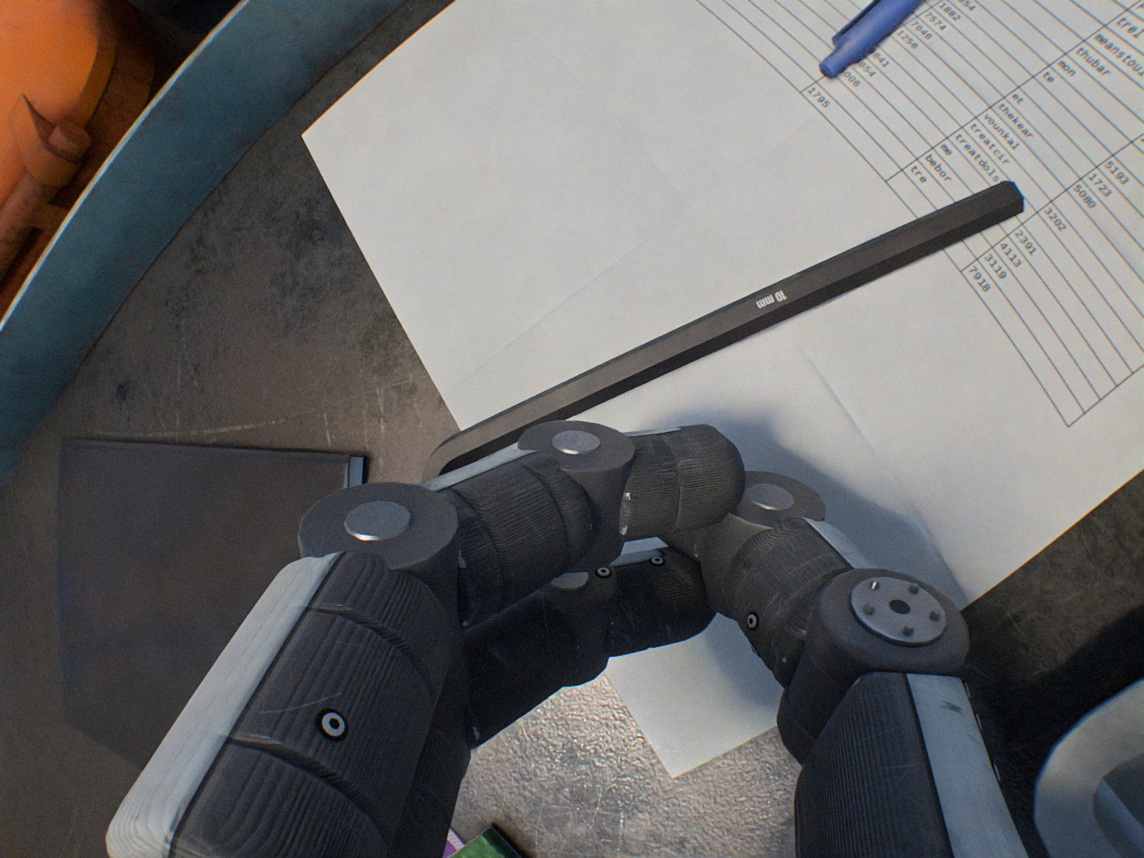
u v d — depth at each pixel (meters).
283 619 0.068
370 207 0.242
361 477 0.230
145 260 0.288
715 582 0.131
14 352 0.271
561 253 0.212
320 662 0.062
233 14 0.207
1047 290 0.158
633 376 0.191
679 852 0.182
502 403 0.215
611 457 0.113
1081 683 0.146
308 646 0.064
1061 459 0.154
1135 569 0.143
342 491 0.095
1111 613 0.145
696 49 0.202
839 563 0.107
